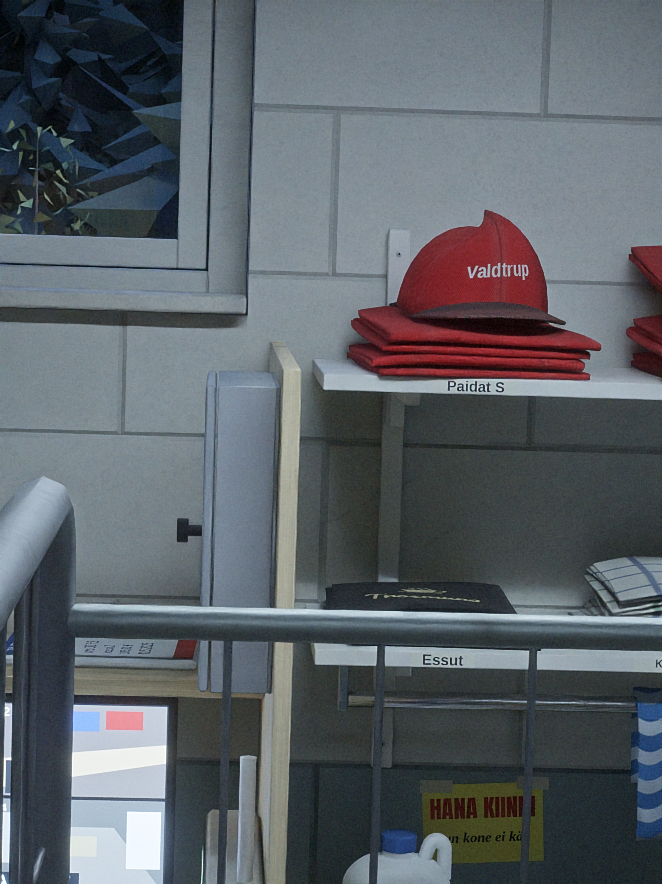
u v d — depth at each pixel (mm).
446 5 2680
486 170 2700
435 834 2646
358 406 2718
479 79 2689
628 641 1046
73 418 2703
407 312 2596
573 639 1044
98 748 2603
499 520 2739
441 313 2446
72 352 2696
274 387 2151
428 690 2754
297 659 2742
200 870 2760
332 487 2725
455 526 2737
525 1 2684
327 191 2693
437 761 2762
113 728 2602
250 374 2343
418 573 2740
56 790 1036
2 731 812
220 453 2153
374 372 2446
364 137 2689
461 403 2724
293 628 1037
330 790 2759
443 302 2480
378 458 2725
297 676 2744
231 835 2390
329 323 2707
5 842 2608
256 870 2261
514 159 2700
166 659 2516
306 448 2720
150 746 2606
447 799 2765
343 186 2693
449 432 2726
